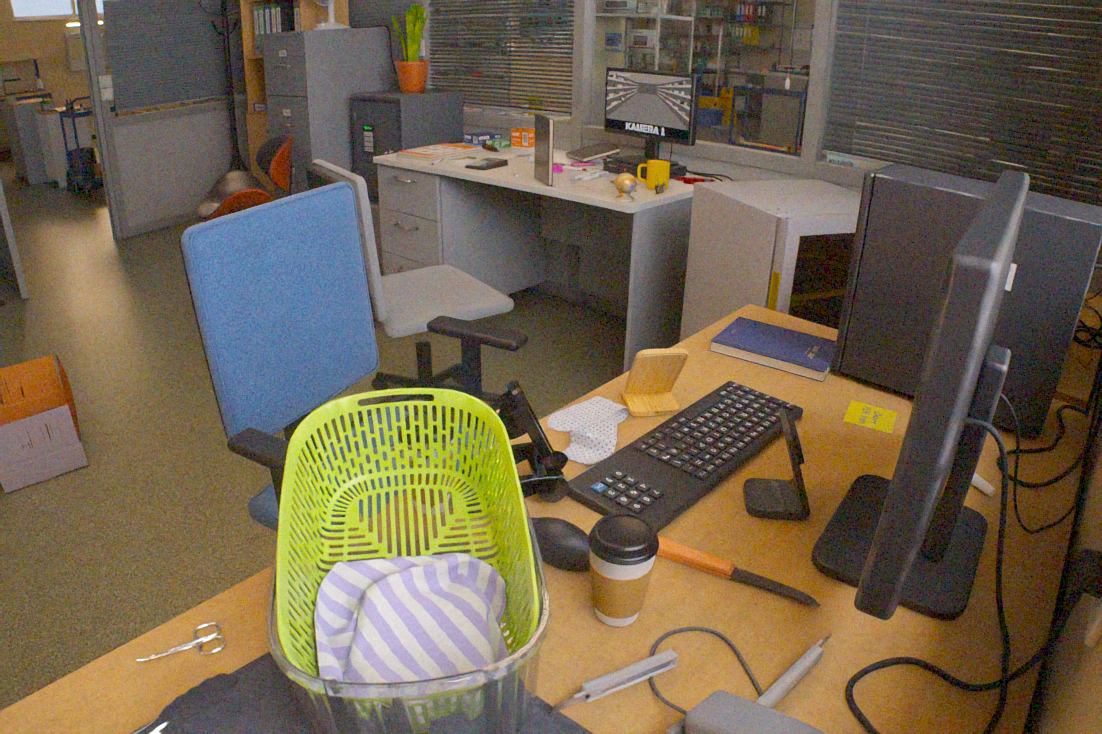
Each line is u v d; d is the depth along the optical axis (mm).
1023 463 936
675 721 577
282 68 3508
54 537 1808
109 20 4109
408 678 561
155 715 550
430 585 647
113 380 2698
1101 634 474
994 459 947
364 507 715
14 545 1761
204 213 3328
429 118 3416
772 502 849
